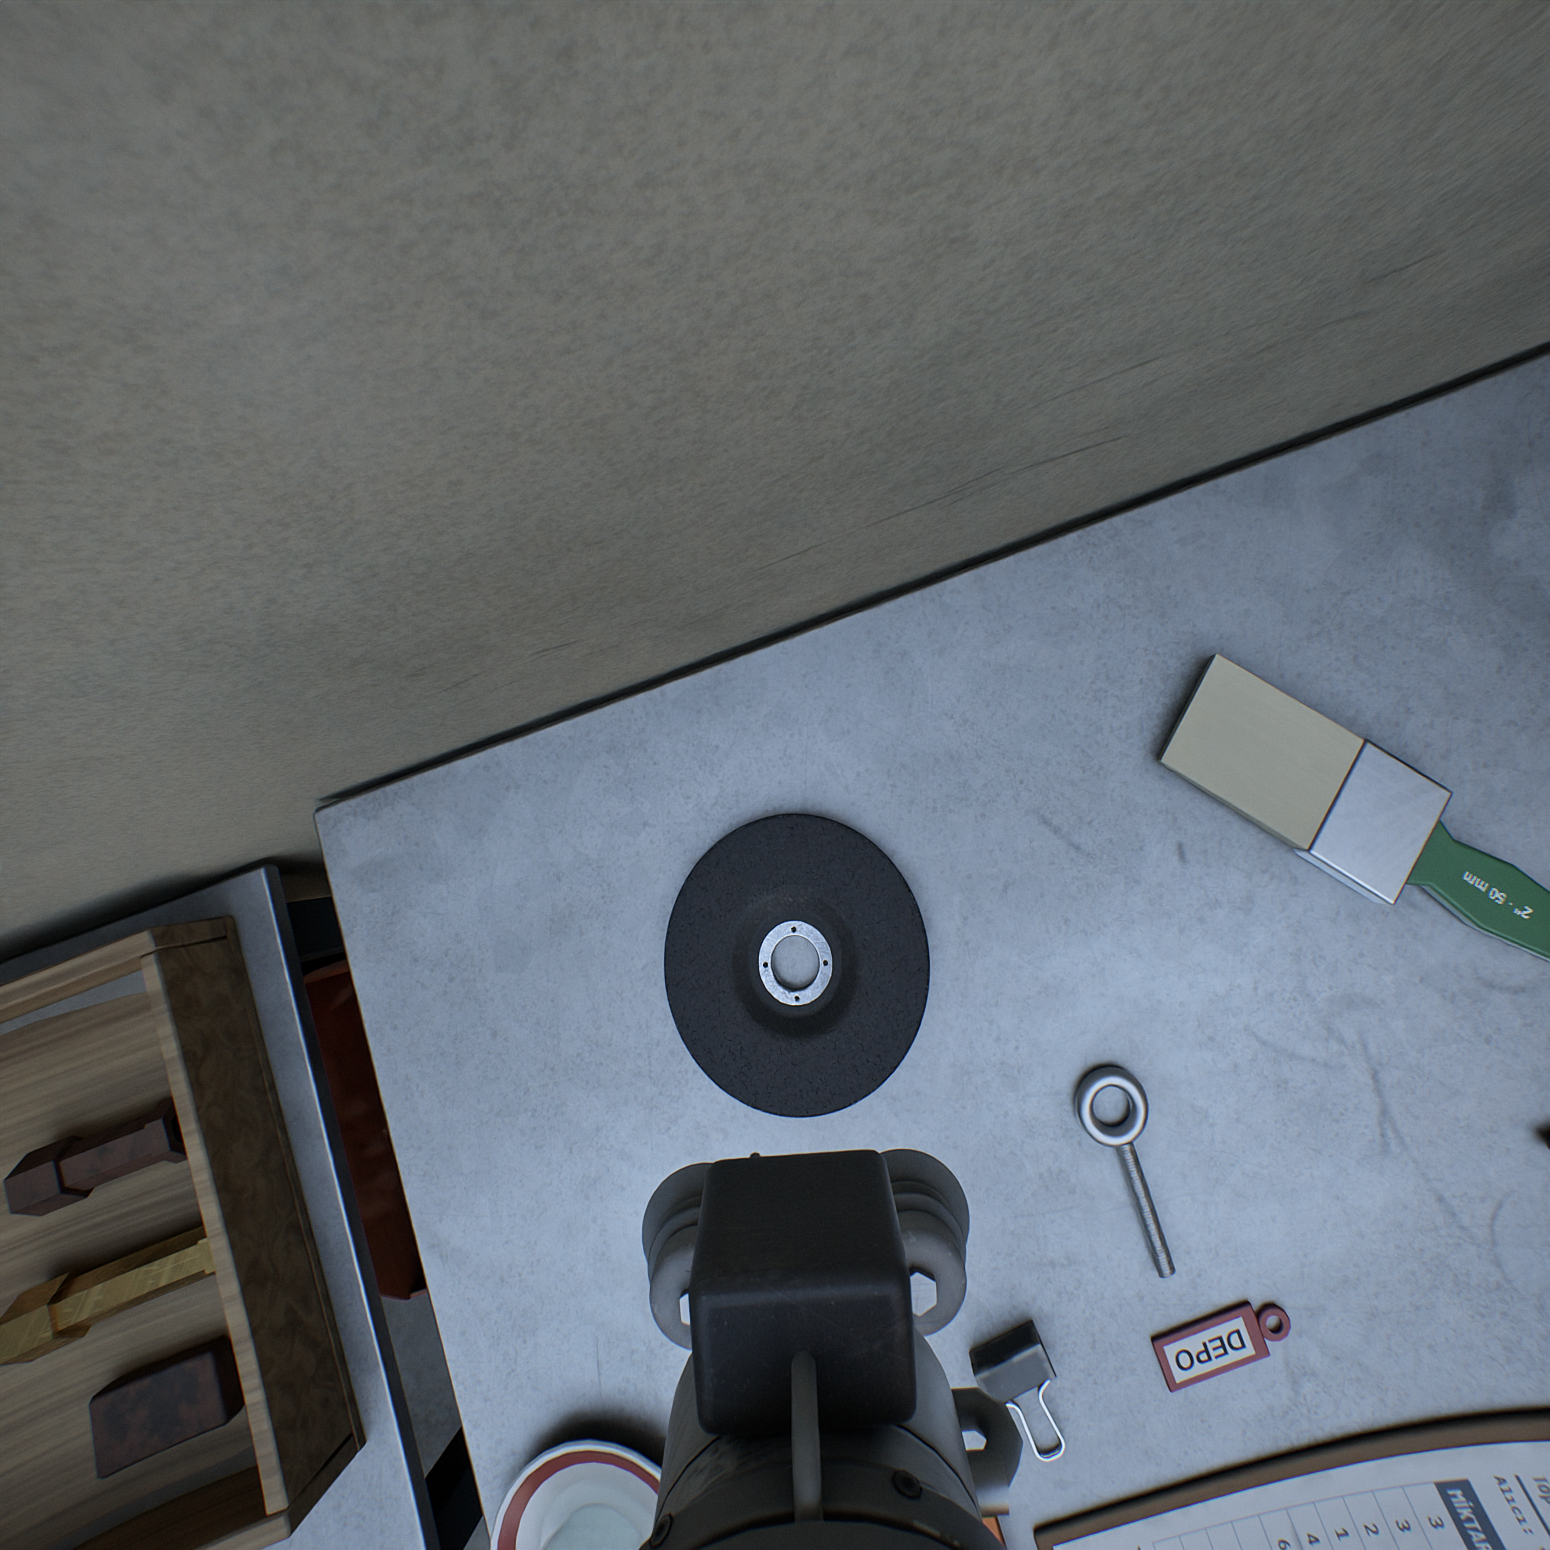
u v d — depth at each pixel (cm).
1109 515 43.5
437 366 17.0
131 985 58.8
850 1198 14.9
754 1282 13.2
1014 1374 41.1
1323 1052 41.4
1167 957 42.3
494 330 16.5
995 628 43.7
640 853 45.6
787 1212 14.7
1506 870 39.5
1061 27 14.0
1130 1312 42.1
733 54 12.5
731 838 44.0
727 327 18.9
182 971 53.6
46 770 30.5
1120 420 32.5
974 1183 43.1
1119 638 43.0
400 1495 56.5
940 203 17.2
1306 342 31.0
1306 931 41.6
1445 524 41.4
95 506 17.5
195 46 10.3
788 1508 11.4
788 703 44.9
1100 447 34.8
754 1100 43.5
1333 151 20.0
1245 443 41.1
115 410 15.2
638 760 45.7
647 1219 23.1
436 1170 46.4
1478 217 26.2
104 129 10.9
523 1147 45.9
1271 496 42.3
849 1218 14.4
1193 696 41.2
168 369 14.7
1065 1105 42.7
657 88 12.6
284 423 17.1
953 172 16.5
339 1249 57.5
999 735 43.6
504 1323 45.7
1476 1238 40.4
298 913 64.2
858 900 43.1
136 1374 56.9
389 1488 56.6
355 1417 56.6
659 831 45.5
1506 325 37.1
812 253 17.4
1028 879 43.2
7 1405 58.9
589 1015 45.7
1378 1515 40.2
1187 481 44.4
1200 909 42.2
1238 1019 41.9
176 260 12.7
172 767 34.8
